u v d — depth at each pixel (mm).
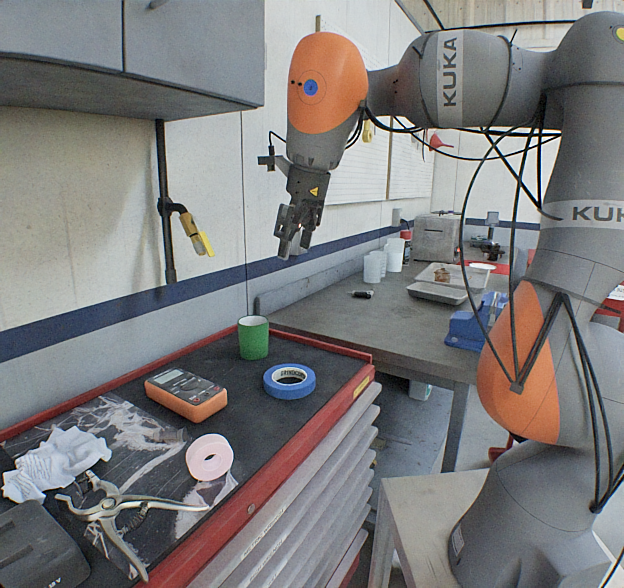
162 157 834
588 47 363
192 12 527
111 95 567
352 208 1854
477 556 528
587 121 387
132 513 485
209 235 1051
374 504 1352
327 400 781
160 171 841
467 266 2016
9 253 620
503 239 2999
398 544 651
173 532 461
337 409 762
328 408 752
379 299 1513
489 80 450
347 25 1538
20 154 608
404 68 502
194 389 739
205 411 700
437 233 2172
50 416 681
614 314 2140
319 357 973
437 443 1691
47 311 697
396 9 1984
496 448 1772
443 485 760
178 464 586
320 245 1624
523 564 471
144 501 491
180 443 637
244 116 1097
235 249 1154
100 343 809
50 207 673
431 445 1678
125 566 405
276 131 1240
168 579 397
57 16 367
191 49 540
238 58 628
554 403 417
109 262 802
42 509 415
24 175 621
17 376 658
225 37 593
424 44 470
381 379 2261
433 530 651
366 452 972
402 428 1802
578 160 409
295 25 1231
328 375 882
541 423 431
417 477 785
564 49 407
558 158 439
